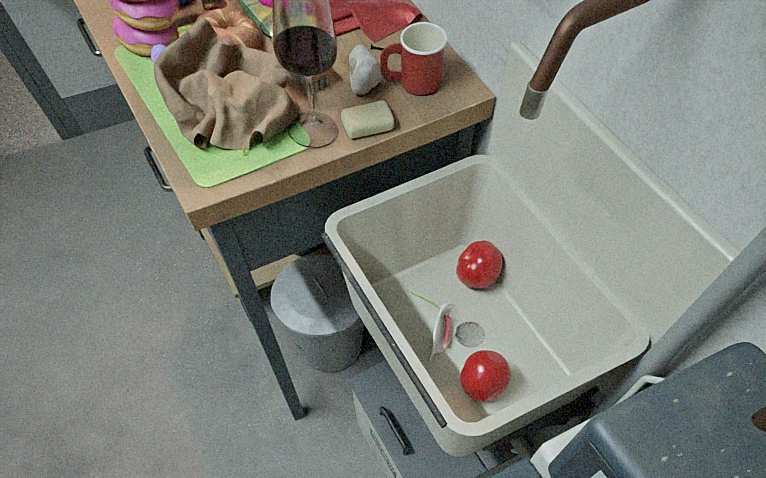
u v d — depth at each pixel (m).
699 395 0.552
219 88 0.817
